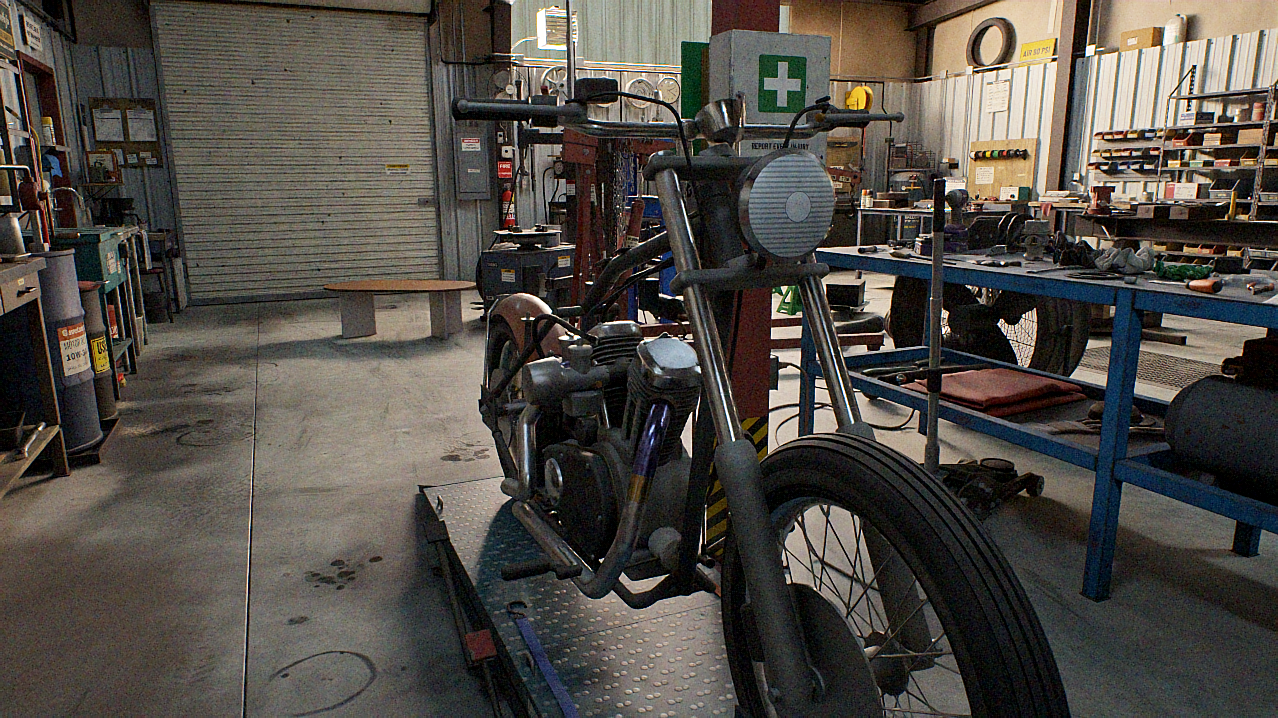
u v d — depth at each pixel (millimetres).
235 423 4176
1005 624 870
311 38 8222
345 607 2350
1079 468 3408
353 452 3706
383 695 1944
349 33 8349
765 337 2416
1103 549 2304
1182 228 5849
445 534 2295
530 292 6840
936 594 918
